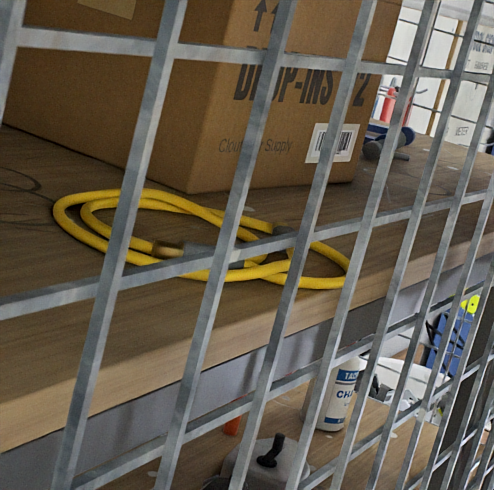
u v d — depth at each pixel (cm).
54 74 84.6
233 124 81.9
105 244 60.7
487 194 51.2
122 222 24.0
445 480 63.9
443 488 64.0
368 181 105.4
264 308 58.9
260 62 27.6
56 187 72.5
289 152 90.4
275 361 34.2
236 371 57.5
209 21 78.0
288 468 124.5
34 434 42.5
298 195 90.3
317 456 137.4
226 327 54.7
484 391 78.7
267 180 88.9
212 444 133.0
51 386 42.6
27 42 19.7
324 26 88.4
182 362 51.6
